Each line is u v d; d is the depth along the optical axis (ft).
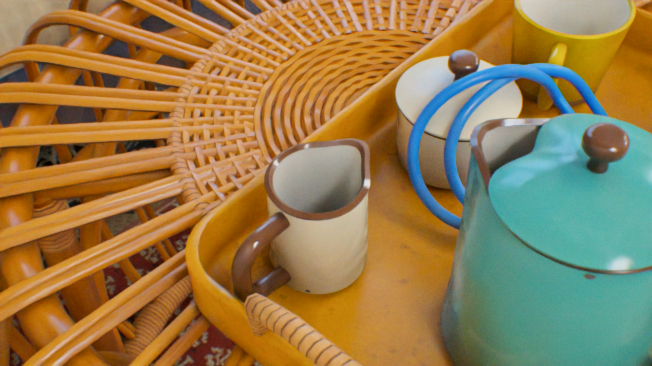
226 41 2.069
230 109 1.892
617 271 1.051
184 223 1.659
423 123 1.533
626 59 1.965
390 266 1.542
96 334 1.481
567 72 1.628
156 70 1.998
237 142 1.815
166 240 3.189
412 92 1.597
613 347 1.166
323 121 1.870
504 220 1.104
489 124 1.242
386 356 1.409
